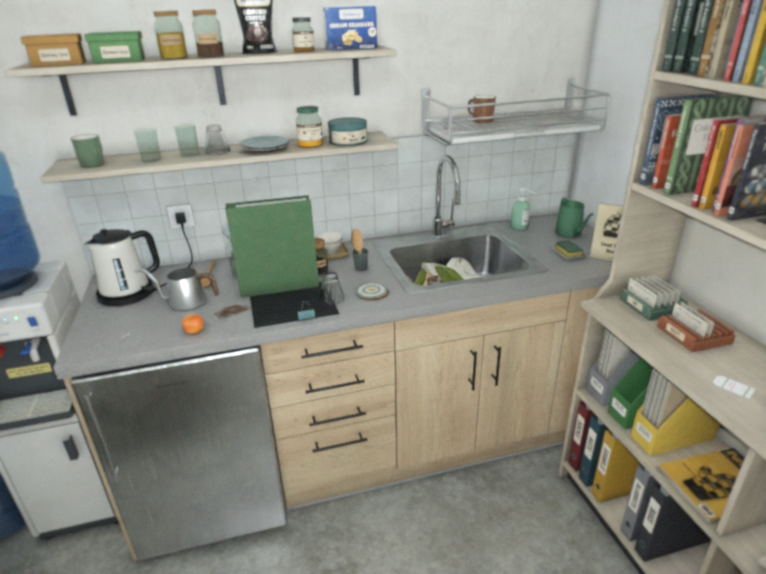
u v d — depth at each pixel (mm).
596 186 2234
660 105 1526
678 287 1869
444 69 2018
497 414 2132
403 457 2100
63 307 1800
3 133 1732
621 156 2063
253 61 1642
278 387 1789
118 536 2064
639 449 1758
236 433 1779
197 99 1839
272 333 1643
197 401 1681
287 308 1752
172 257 2055
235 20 1763
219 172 1959
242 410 1743
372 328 1783
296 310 1740
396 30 1910
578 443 2100
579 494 2181
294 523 2095
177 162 1737
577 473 2148
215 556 1979
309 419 1887
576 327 2032
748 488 1392
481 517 2097
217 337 1618
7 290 1660
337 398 1878
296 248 1791
